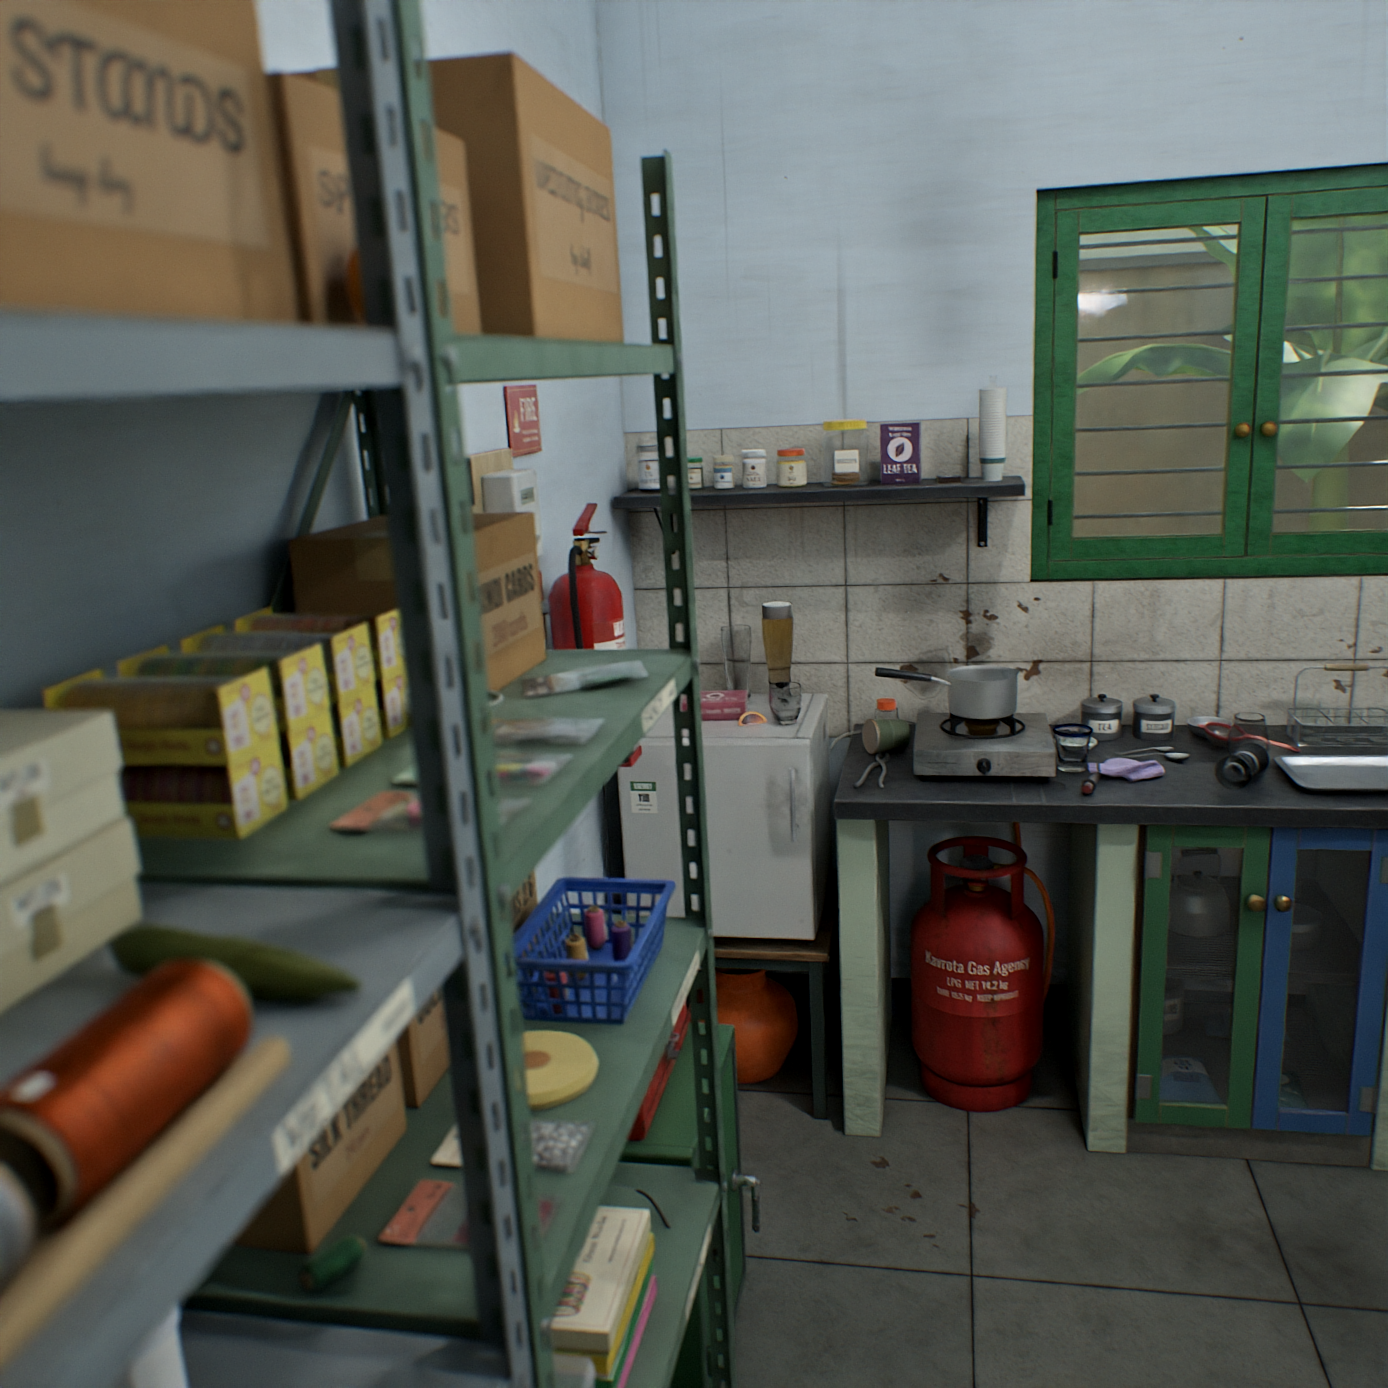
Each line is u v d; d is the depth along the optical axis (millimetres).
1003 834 3250
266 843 1055
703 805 1769
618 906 1741
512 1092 996
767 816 2807
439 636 854
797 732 2844
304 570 1478
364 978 804
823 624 3194
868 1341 2305
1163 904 2618
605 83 2954
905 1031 3367
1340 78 2677
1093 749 2928
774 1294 2434
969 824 3260
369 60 756
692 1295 1698
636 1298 1568
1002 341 2939
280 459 1546
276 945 859
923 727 2897
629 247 3041
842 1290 2435
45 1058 591
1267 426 2879
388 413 846
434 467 846
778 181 2939
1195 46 2712
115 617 1241
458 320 1133
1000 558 3069
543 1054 1429
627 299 3074
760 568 3187
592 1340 1444
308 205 894
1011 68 2788
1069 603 3067
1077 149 2806
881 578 3136
